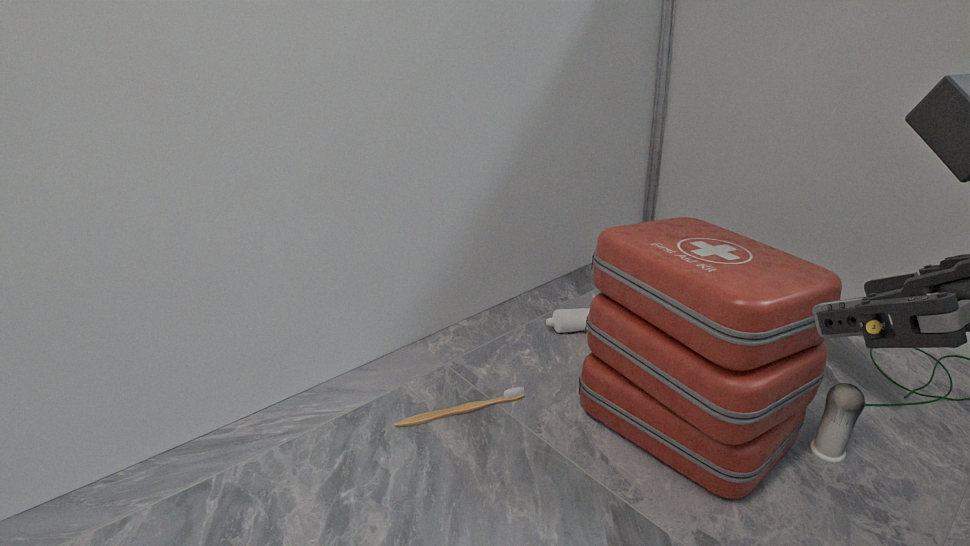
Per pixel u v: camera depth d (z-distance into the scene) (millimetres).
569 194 1064
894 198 862
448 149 843
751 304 518
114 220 578
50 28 482
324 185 730
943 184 798
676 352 600
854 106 870
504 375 837
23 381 559
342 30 678
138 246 603
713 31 1022
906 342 268
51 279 551
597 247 701
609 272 678
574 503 621
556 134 988
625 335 661
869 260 922
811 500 606
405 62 749
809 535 563
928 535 545
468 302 978
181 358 675
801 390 587
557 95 958
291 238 723
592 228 1148
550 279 1111
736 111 1036
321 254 760
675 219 754
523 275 1052
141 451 674
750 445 581
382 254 826
